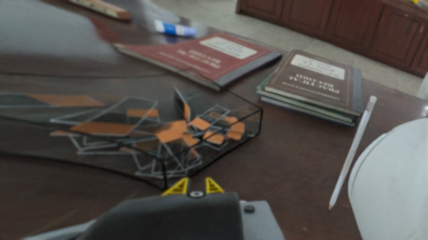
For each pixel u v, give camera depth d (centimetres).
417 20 334.8
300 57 69.5
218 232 9.8
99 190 28.1
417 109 78.9
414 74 379.9
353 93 62.4
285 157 42.1
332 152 47.4
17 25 47.5
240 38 76.3
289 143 45.2
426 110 80.8
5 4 51.1
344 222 35.7
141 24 61.6
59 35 48.4
